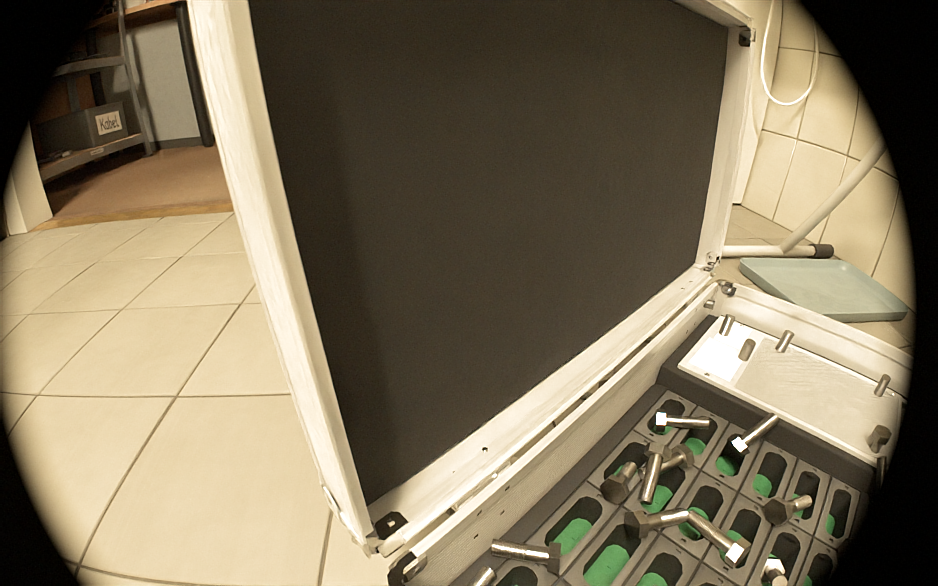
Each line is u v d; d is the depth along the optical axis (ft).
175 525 0.962
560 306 0.873
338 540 0.953
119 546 0.891
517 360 0.823
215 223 3.018
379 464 0.641
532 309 0.802
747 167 3.152
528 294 0.776
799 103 2.581
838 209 2.374
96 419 1.266
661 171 1.020
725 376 1.144
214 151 6.121
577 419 0.867
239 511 1.011
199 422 1.281
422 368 0.640
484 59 0.532
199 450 1.181
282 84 0.378
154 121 6.529
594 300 0.975
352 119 0.439
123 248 2.642
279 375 1.489
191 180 4.381
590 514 0.934
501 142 0.603
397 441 0.653
